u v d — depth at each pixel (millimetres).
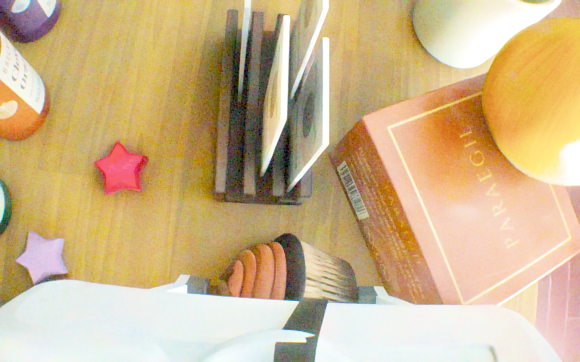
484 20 239
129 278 247
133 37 275
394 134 205
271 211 266
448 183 205
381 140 204
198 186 263
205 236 258
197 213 260
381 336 146
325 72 161
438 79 300
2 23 235
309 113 186
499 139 182
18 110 221
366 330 150
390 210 214
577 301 1208
